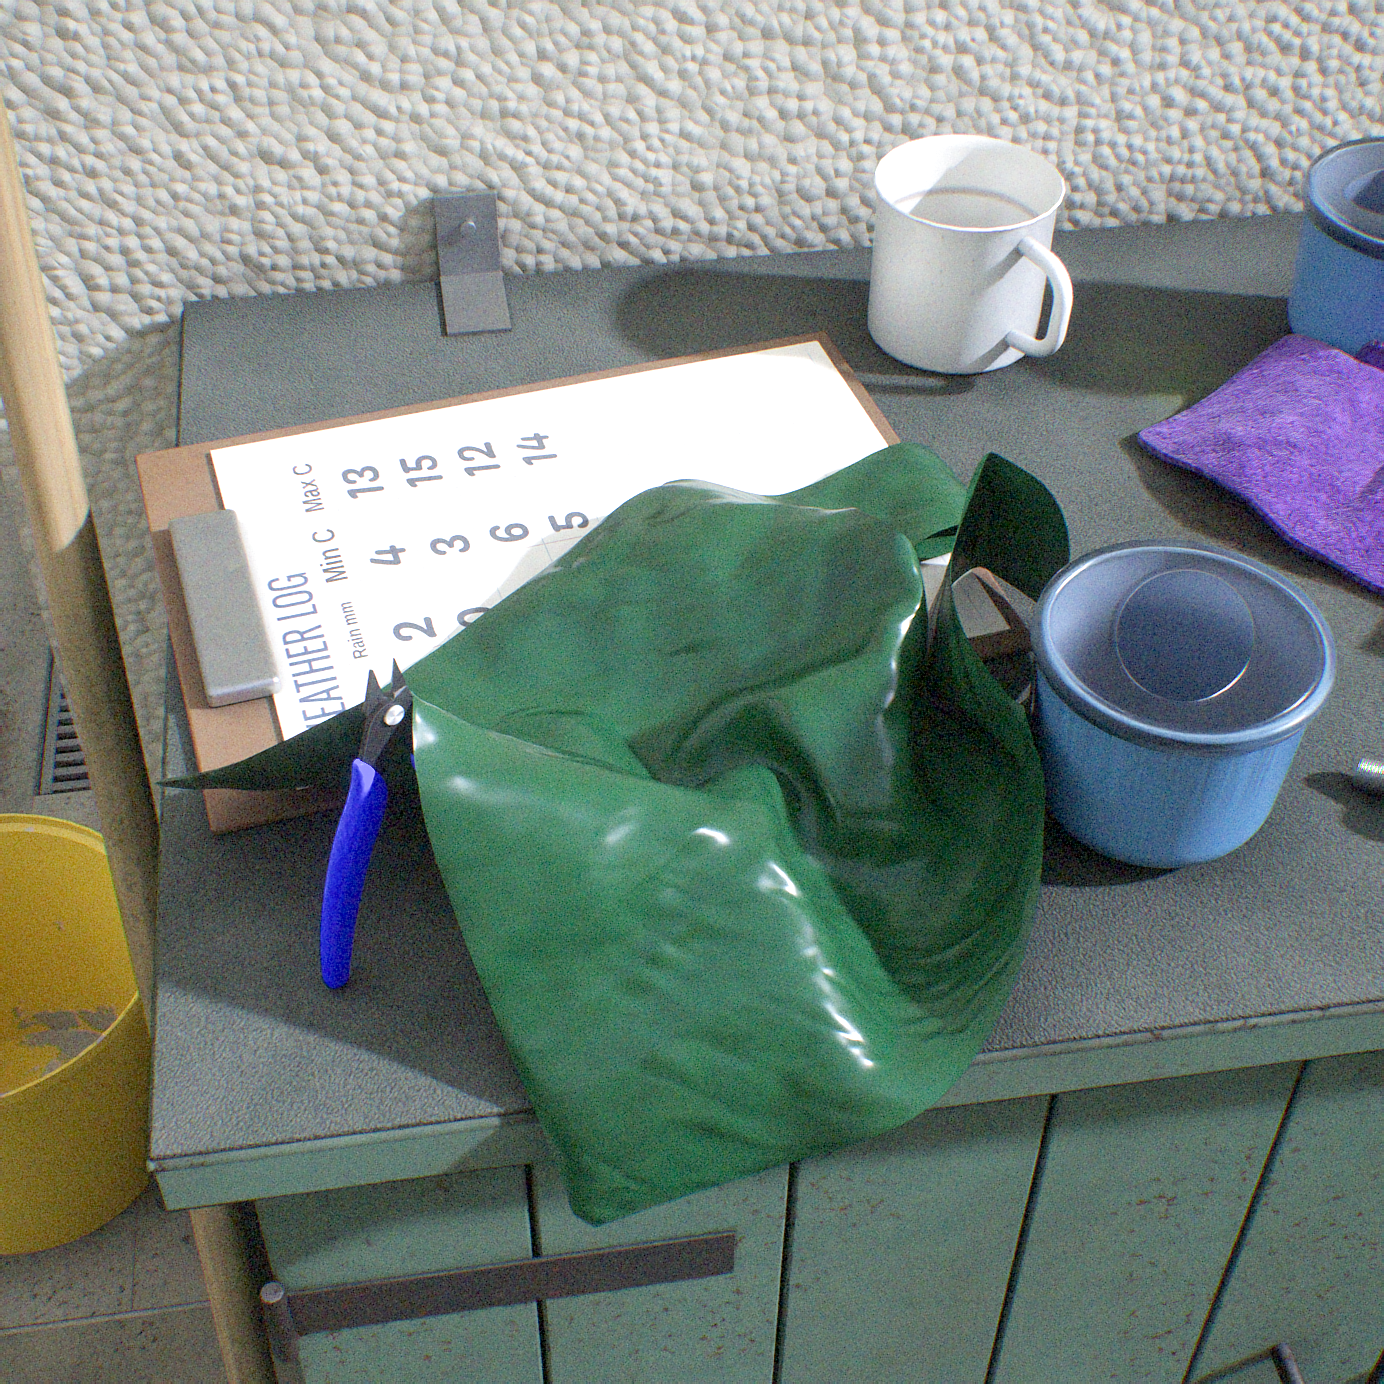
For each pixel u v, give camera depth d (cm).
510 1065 62.5
